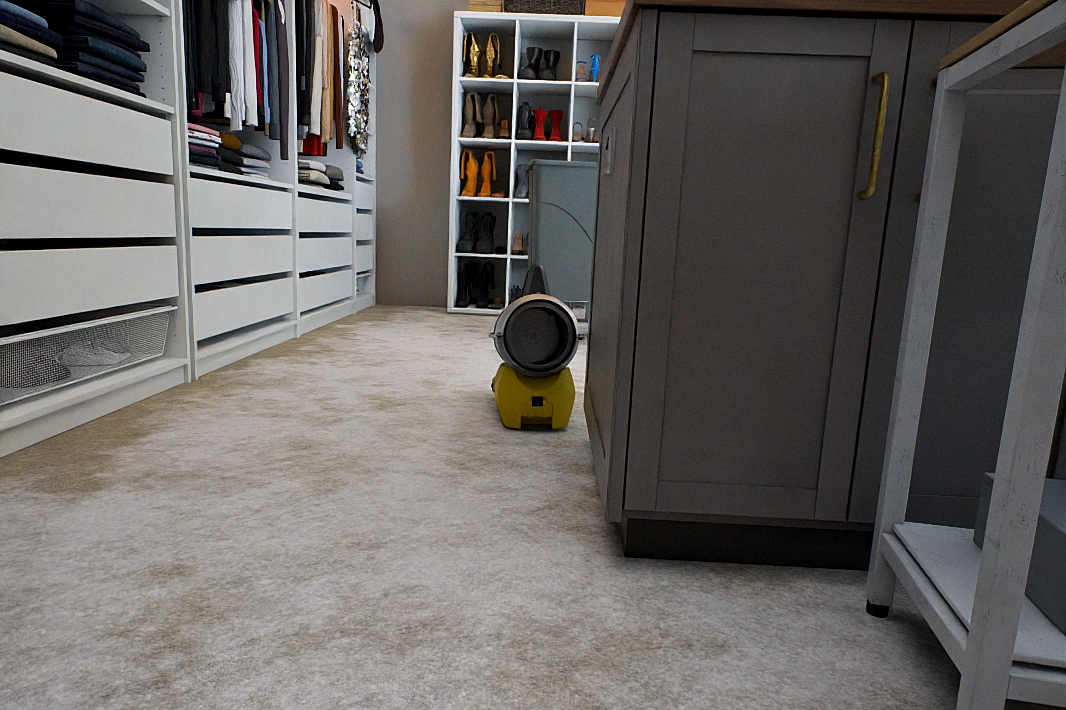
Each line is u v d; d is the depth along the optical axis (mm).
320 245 3678
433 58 4687
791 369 1095
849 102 1023
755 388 1102
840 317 1073
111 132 1905
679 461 1127
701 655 945
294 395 2255
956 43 1000
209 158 2464
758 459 1122
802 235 1058
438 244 4903
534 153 4775
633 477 1129
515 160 4632
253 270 2859
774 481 1128
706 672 909
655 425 1112
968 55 867
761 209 1053
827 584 1158
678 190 1047
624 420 1112
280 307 3167
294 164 3226
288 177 3237
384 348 3185
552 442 1872
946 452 1110
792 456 1119
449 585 1100
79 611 986
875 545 1056
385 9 4643
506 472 1624
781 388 1101
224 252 2597
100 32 1902
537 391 1918
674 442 1121
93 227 1849
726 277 1073
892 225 1047
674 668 914
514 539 1274
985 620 700
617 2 4226
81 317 2328
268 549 1194
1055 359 648
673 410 1112
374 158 4670
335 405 2154
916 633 1024
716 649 961
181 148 2268
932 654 973
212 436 1797
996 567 689
